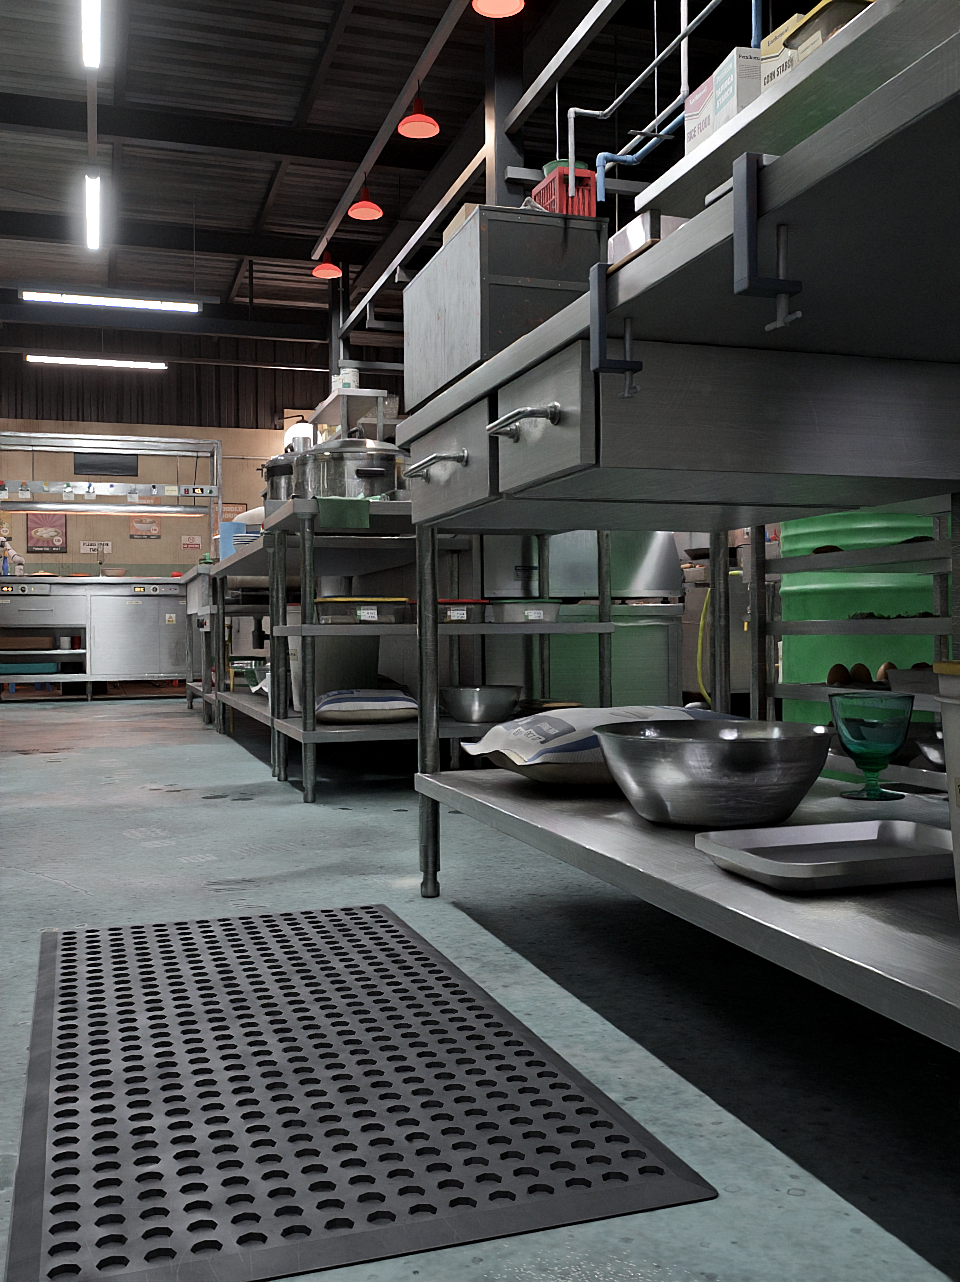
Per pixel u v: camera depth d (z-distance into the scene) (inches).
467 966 66.55
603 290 49.97
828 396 57.54
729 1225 37.29
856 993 35.59
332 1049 52.54
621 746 59.76
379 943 70.78
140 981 63.17
